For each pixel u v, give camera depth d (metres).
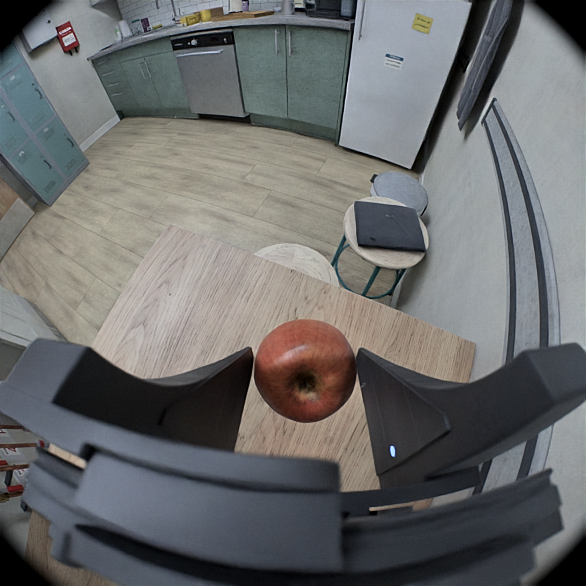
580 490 0.075
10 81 0.640
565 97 0.172
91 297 1.181
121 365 0.325
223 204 1.418
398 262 0.722
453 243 0.616
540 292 0.218
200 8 1.197
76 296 1.185
